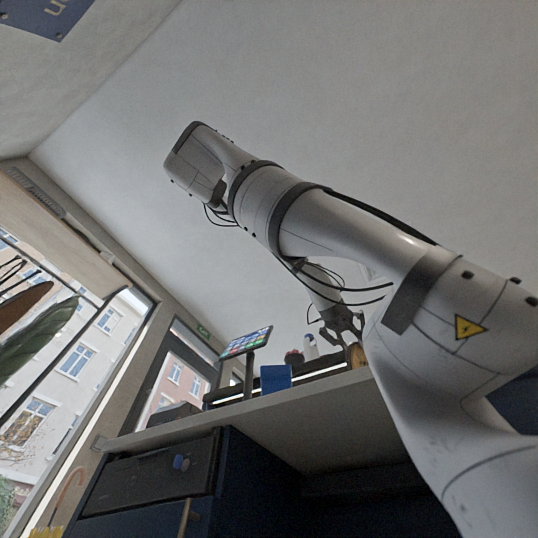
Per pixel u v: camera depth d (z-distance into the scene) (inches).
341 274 101.71
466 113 68.44
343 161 75.92
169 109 68.49
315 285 23.06
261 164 10.88
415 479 24.52
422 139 72.10
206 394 46.26
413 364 6.38
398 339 6.65
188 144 14.35
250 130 71.28
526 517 3.52
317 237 8.32
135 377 77.90
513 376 5.69
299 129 70.96
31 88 51.31
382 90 65.44
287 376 24.38
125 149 74.70
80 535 22.36
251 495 22.17
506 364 5.35
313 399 20.47
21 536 48.03
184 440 26.16
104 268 62.78
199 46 60.83
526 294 5.75
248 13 57.50
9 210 53.87
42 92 54.39
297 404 21.02
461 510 4.30
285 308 113.67
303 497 28.03
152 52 61.68
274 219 9.33
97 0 42.58
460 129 70.63
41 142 74.00
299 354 44.30
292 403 20.93
